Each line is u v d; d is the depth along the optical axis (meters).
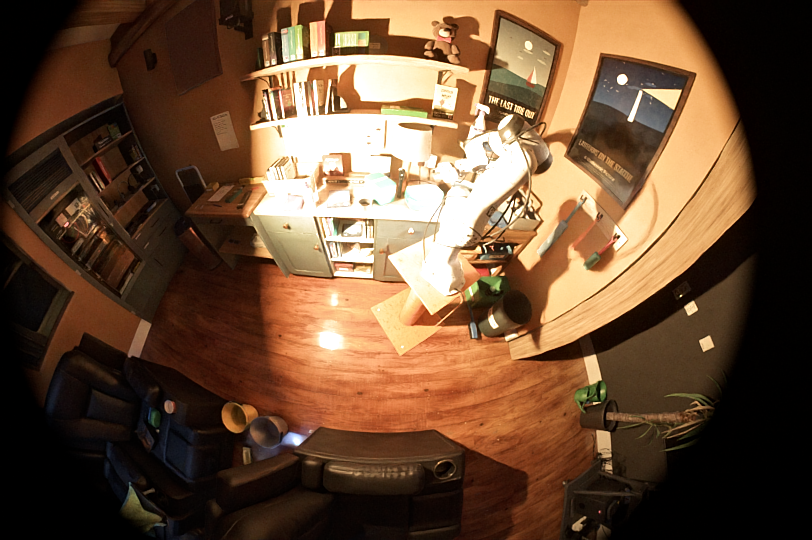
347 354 1.181
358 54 0.610
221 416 0.569
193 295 1.310
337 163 1.106
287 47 0.517
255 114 0.888
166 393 0.355
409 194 0.959
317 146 1.093
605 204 0.487
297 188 1.043
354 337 1.278
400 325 1.347
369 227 1.142
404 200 1.083
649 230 0.232
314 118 0.798
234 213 0.965
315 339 1.241
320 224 1.116
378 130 0.985
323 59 0.577
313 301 1.466
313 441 0.526
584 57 0.313
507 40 0.490
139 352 0.647
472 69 0.681
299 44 0.514
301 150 1.110
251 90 0.763
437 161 1.151
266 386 0.922
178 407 0.338
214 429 0.437
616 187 0.402
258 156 1.122
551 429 0.538
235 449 0.488
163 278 1.216
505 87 0.706
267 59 0.542
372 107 0.910
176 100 0.641
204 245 1.367
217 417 0.534
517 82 0.662
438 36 0.512
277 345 1.165
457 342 1.244
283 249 1.286
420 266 0.825
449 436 0.728
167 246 1.310
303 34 0.488
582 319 0.568
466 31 0.520
